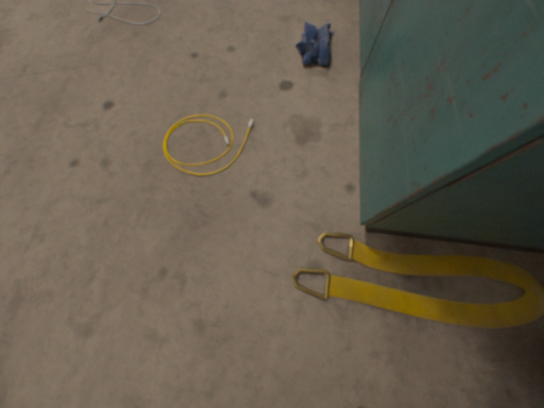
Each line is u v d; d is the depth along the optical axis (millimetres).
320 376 444
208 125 682
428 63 276
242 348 463
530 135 153
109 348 464
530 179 204
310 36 790
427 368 448
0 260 533
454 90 223
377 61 474
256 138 662
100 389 438
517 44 162
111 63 787
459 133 210
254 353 459
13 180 614
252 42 825
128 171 623
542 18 147
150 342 468
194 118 692
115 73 768
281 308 491
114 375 447
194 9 904
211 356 458
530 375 443
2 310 492
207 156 640
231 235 553
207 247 542
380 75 445
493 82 179
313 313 487
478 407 425
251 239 549
